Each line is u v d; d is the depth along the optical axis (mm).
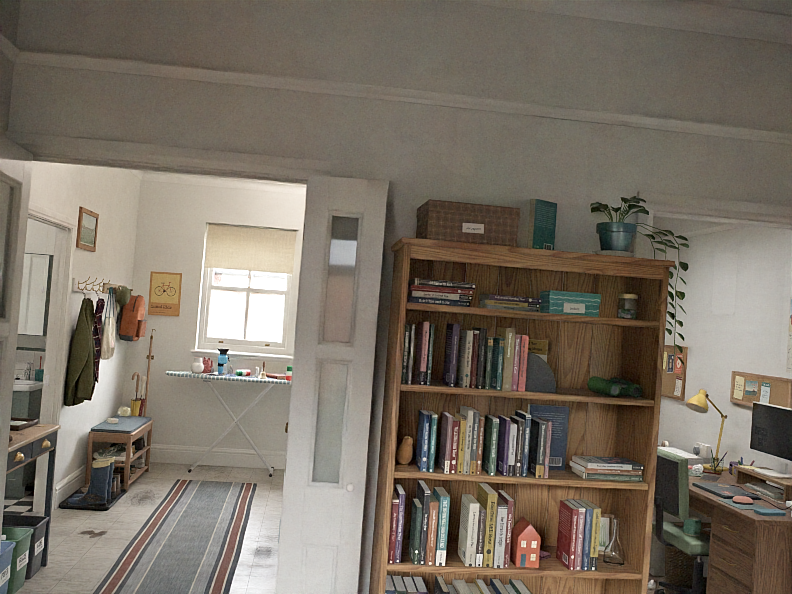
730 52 2873
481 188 2756
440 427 2686
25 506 5467
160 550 4742
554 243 2621
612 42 2822
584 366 2748
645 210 2598
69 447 5774
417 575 2667
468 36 2762
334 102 2703
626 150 2820
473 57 2762
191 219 7457
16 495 5686
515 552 2462
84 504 5546
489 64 2768
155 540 4933
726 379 5078
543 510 2721
